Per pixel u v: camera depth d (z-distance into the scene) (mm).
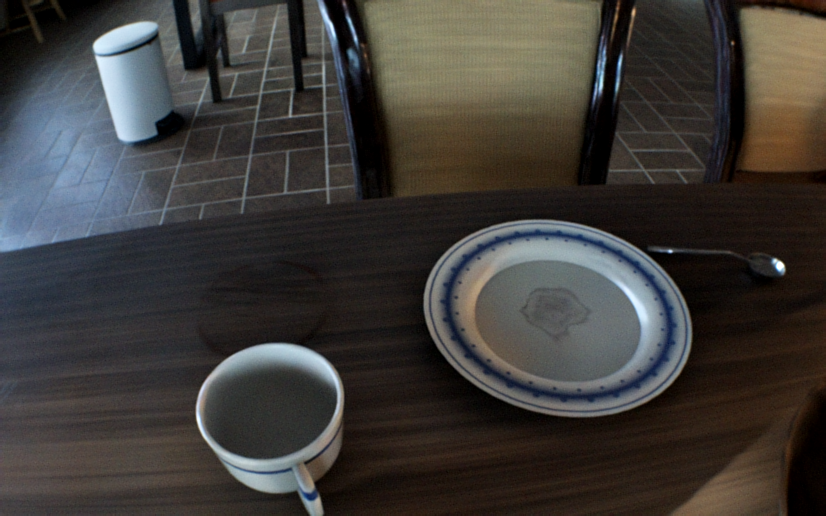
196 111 2356
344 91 771
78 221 1853
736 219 561
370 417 406
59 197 1965
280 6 3341
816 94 911
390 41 749
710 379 423
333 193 1900
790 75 883
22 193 2008
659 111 2349
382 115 808
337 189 1915
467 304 455
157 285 496
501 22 746
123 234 548
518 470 378
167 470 375
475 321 453
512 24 749
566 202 571
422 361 439
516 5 738
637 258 485
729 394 413
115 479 368
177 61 2792
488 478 374
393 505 362
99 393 417
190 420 403
